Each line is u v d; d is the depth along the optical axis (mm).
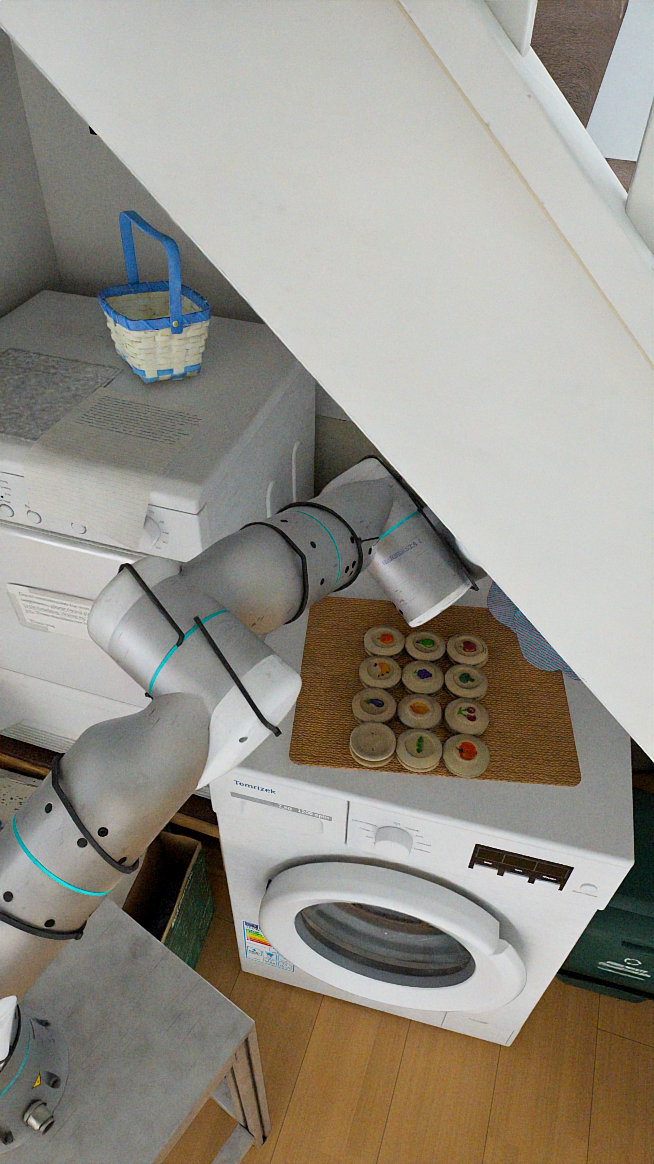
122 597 631
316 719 1114
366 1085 1499
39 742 1687
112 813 585
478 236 398
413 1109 1471
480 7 320
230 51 377
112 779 584
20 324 1419
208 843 1872
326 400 1612
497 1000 1243
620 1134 1445
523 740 1095
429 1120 1458
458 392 460
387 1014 1596
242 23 367
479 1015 1465
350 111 378
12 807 1634
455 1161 1410
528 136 339
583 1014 1603
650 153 348
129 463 1091
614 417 439
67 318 1441
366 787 1036
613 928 1363
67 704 1548
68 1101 899
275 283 452
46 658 1430
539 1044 1559
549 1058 1541
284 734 1097
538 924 1152
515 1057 1541
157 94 402
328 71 369
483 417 466
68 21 391
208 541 1126
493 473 490
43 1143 867
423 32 327
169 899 1621
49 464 1099
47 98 1374
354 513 839
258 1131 1320
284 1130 1440
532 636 1237
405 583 923
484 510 511
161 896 1629
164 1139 874
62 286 1635
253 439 1220
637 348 409
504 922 1196
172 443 1132
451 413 471
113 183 1443
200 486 1058
